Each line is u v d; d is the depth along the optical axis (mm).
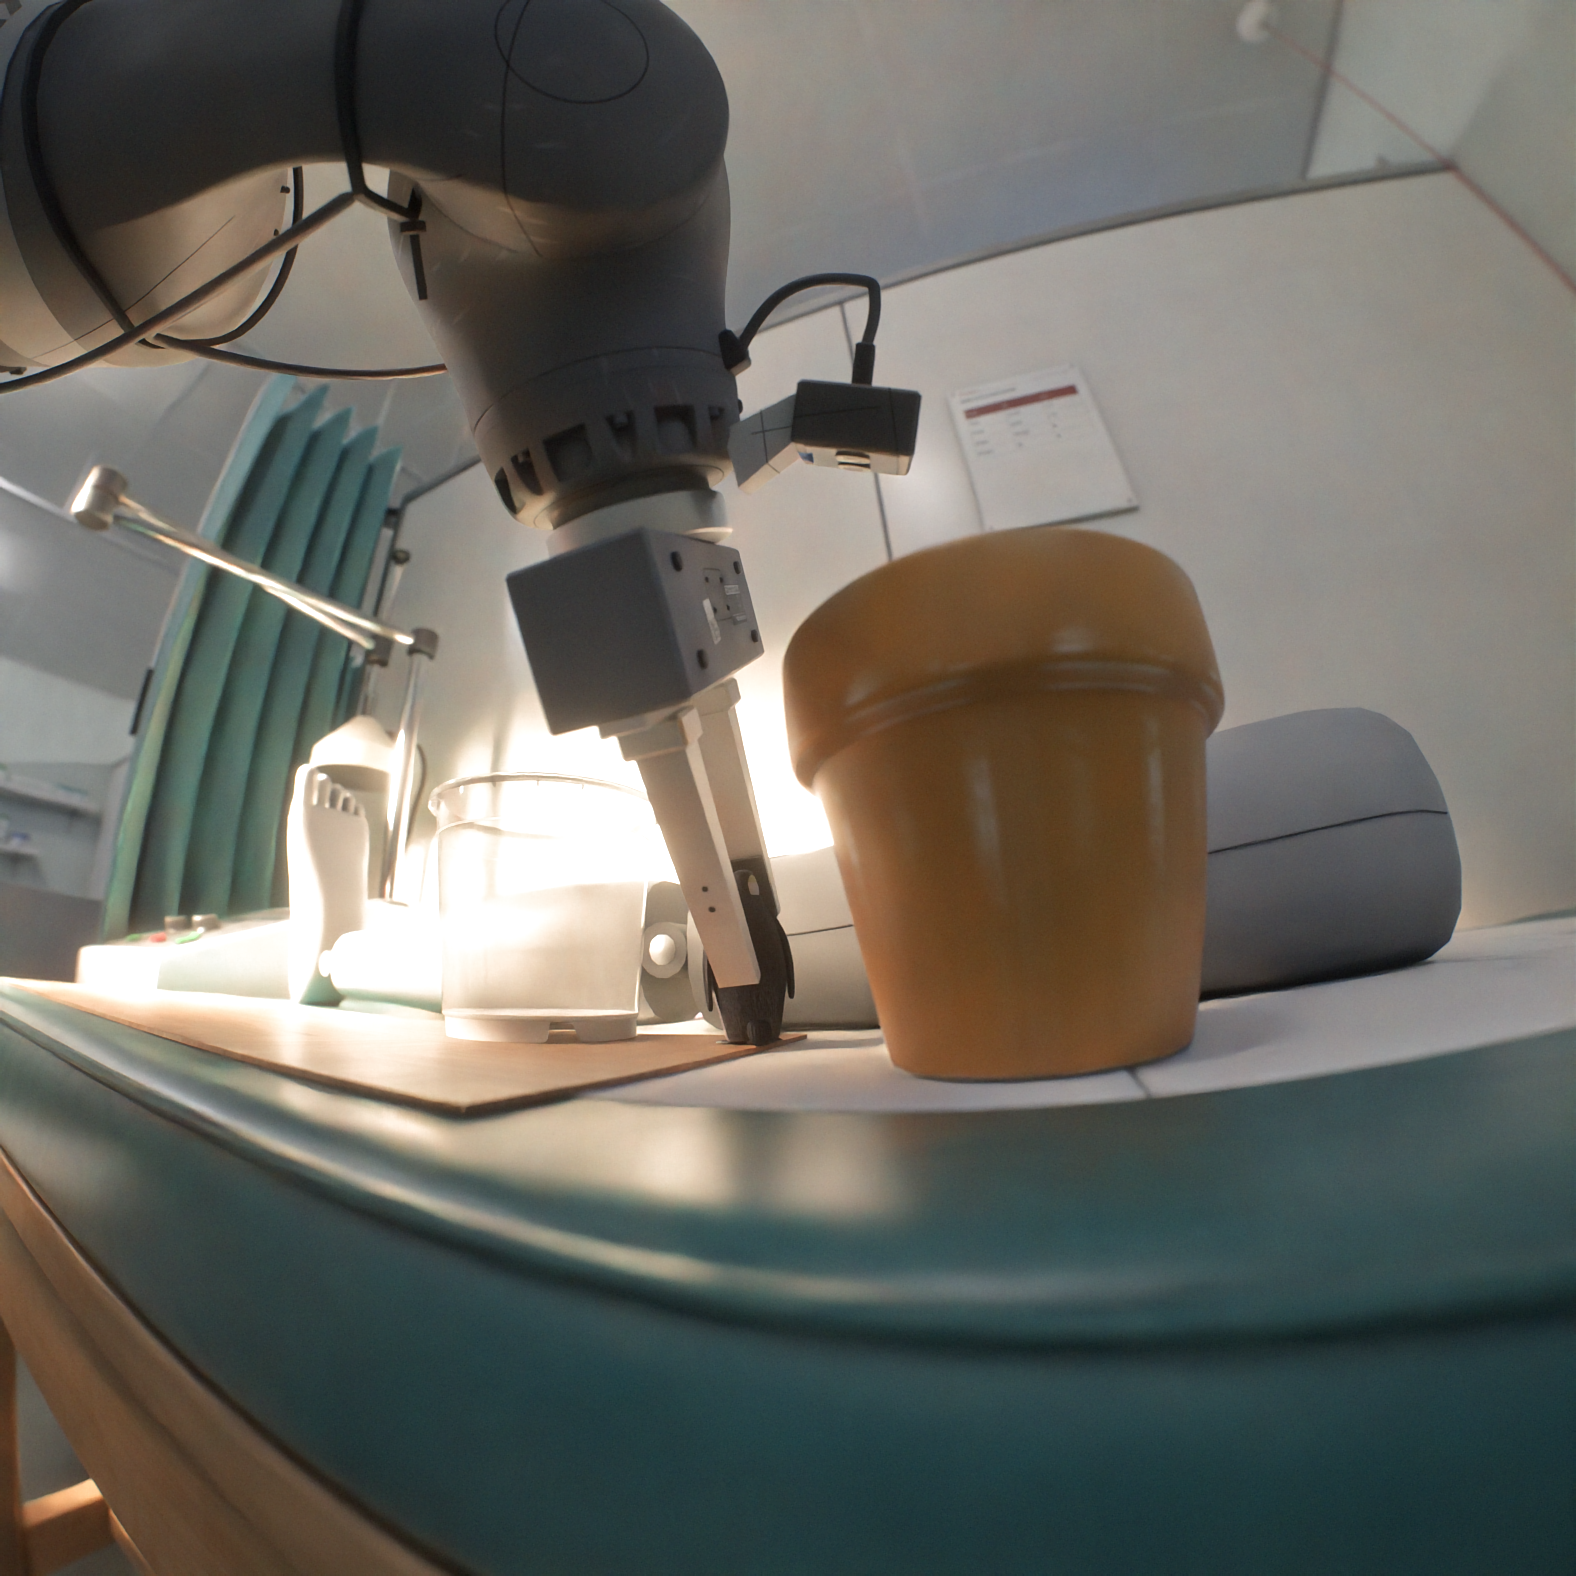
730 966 252
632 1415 52
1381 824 221
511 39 114
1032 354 905
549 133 128
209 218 136
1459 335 611
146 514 683
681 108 139
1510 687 519
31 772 2788
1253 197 802
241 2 98
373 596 2726
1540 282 561
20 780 2616
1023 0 808
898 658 153
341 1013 422
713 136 149
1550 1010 87
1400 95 680
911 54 931
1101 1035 133
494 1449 55
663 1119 126
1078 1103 110
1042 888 139
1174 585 149
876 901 169
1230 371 758
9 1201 149
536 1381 57
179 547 711
